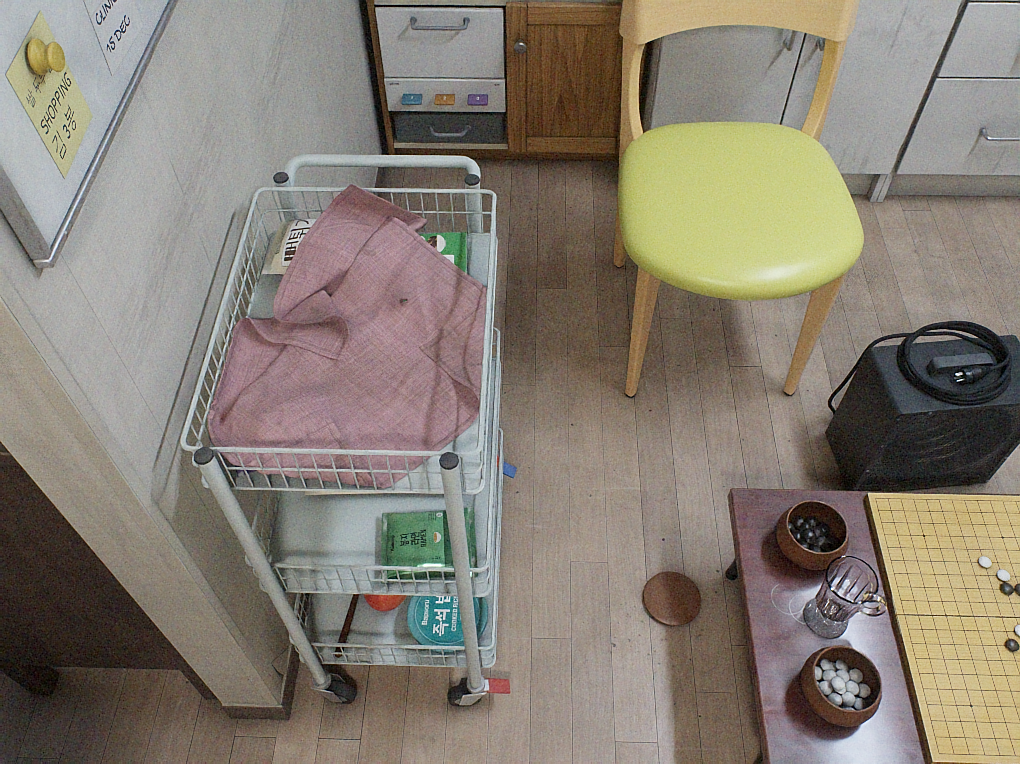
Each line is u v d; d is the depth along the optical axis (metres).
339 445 1.068
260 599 1.441
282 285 1.197
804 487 1.880
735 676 1.642
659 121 2.200
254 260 1.380
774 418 1.987
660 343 2.121
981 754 1.307
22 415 0.858
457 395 1.134
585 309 2.189
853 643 1.427
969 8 1.941
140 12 0.941
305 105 1.667
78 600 1.266
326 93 1.832
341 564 1.319
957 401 1.633
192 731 1.595
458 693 1.570
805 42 2.018
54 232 0.780
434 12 2.136
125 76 0.909
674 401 2.019
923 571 1.482
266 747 1.577
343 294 1.217
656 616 1.703
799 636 1.435
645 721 1.596
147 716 1.611
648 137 1.857
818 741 1.337
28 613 1.311
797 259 1.635
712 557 1.786
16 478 0.995
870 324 2.149
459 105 2.339
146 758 1.568
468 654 1.417
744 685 1.632
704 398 2.023
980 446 1.821
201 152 1.153
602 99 2.313
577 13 2.119
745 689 1.628
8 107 0.709
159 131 1.024
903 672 1.398
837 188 1.752
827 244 1.657
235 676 1.445
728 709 1.607
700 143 1.833
